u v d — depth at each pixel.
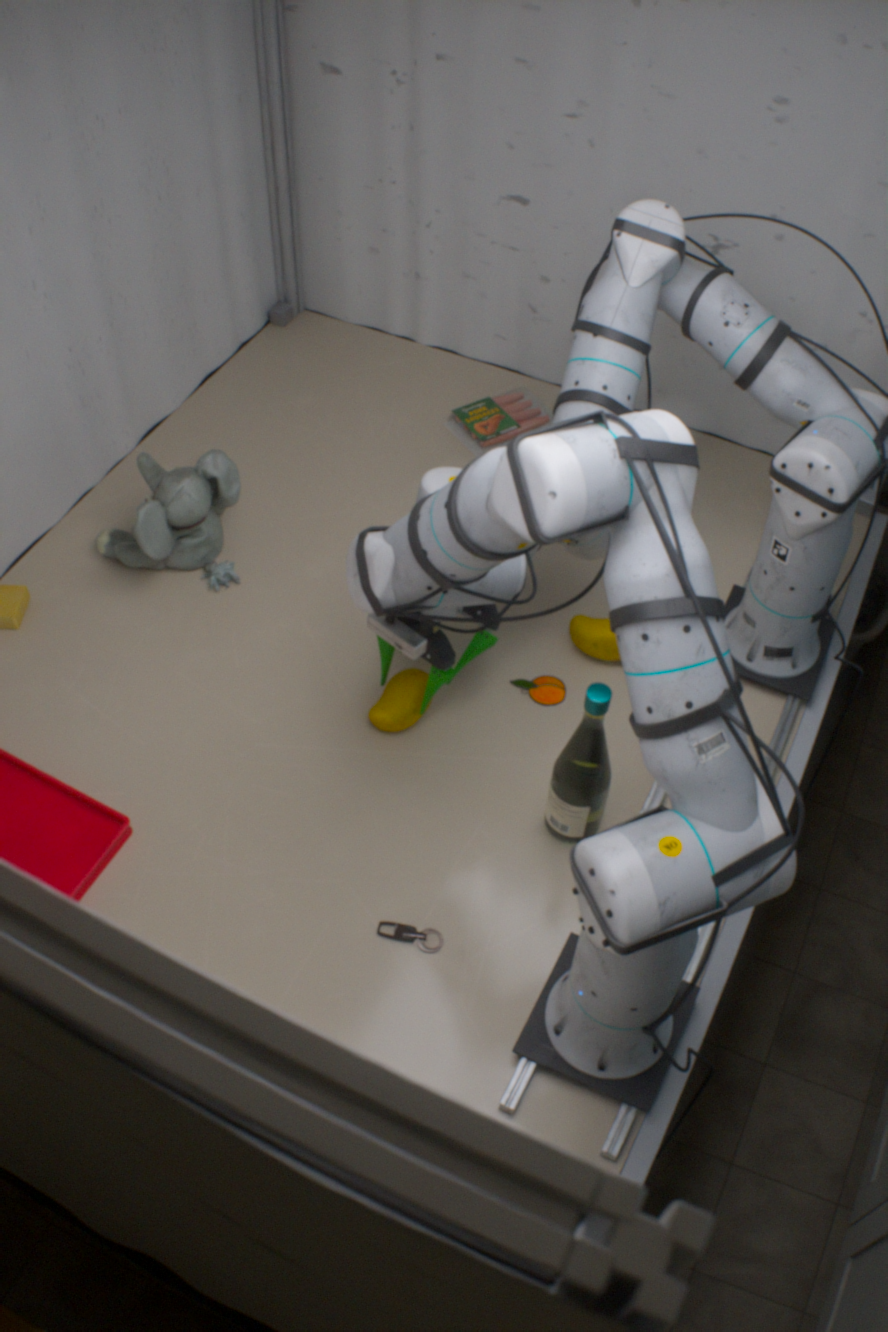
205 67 1.852
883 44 1.504
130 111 1.721
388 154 2.042
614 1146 1.281
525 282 2.117
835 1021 2.292
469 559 1.189
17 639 1.795
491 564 1.200
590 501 1.004
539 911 1.506
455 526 1.146
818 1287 1.937
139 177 1.810
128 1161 0.588
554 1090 1.346
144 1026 0.389
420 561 1.238
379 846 1.566
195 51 1.805
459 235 2.106
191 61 1.807
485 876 1.539
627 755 1.673
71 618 1.827
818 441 1.450
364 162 2.081
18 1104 0.630
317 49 1.940
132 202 1.823
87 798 1.569
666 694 1.045
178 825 1.580
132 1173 0.621
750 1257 1.979
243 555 1.925
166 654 1.781
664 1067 1.339
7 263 1.619
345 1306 0.600
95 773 1.633
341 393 2.220
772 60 1.602
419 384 2.243
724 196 1.802
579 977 1.234
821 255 1.800
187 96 1.839
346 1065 0.382
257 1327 1.695
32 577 1.885
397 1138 0.375
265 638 1.806
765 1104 2.177
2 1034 0.464
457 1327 0.477
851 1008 2.311
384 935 1.471
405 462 2.087
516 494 1.030
